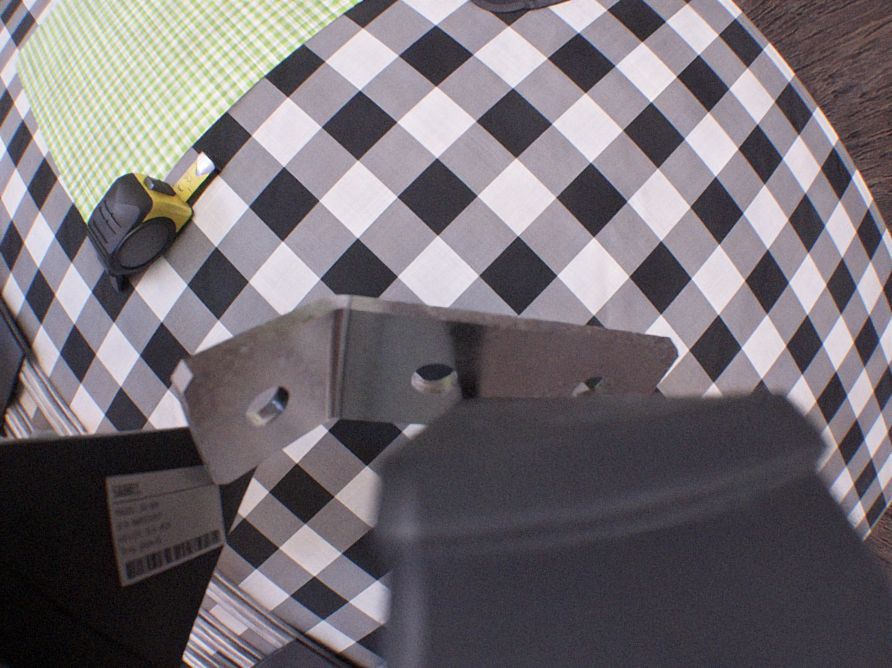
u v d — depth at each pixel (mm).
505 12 269
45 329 295
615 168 284
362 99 278
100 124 274
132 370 300
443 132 282
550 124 281
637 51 273
